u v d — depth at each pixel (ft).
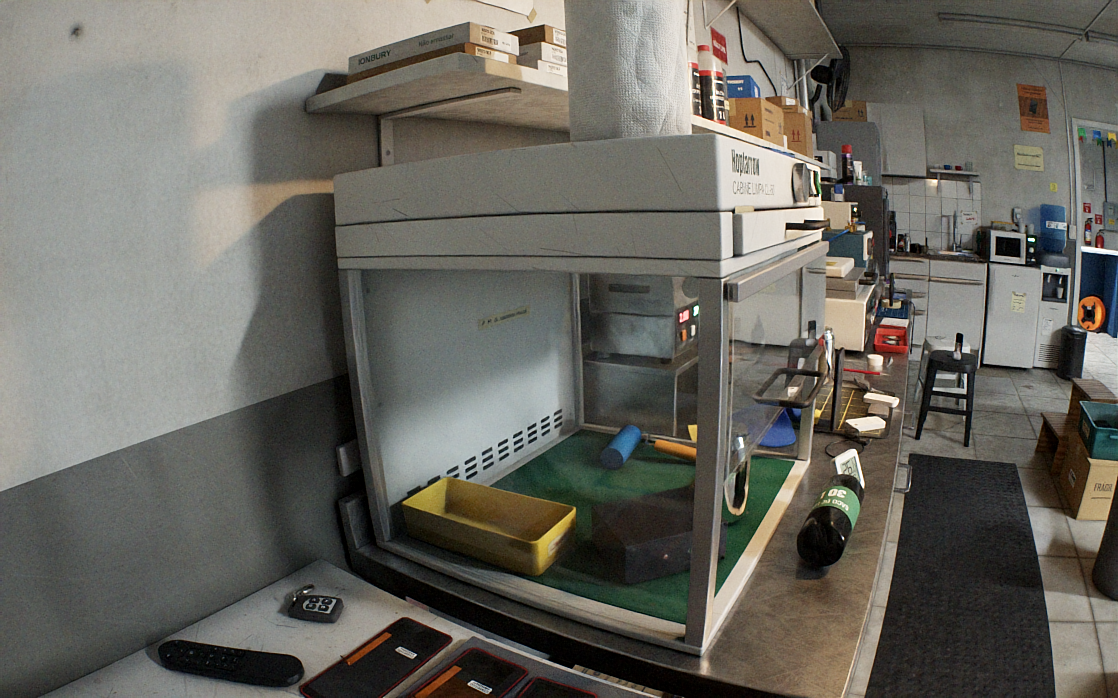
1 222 1.209
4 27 1.039
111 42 1.426
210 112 1.841
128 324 1.673
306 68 2.169
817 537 2.173
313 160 2.279
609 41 1.582
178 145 1.754
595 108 1.650
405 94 2.112
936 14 11.094
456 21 2.863
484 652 1.828
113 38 1.428
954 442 9.558
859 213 8.107
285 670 1.640
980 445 9.256
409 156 2.730
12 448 1.283
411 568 2.370
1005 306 13.039
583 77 1.655
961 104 13.857
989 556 6.029
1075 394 8.057
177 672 1.573
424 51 2.023
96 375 1.573
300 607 2.006
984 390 12.052
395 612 2.083
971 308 13.578
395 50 2.082
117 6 1.402
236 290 2.047
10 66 1.109
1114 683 3.183
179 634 1.781
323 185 2.340
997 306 13.169
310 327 2.361
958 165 14.368
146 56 1.562
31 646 1.234
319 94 2.142
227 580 2.027
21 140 1.220
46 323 1.397
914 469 8.761
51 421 1.421
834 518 2.183
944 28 12.016
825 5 12.027
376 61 2.134
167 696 1.442
